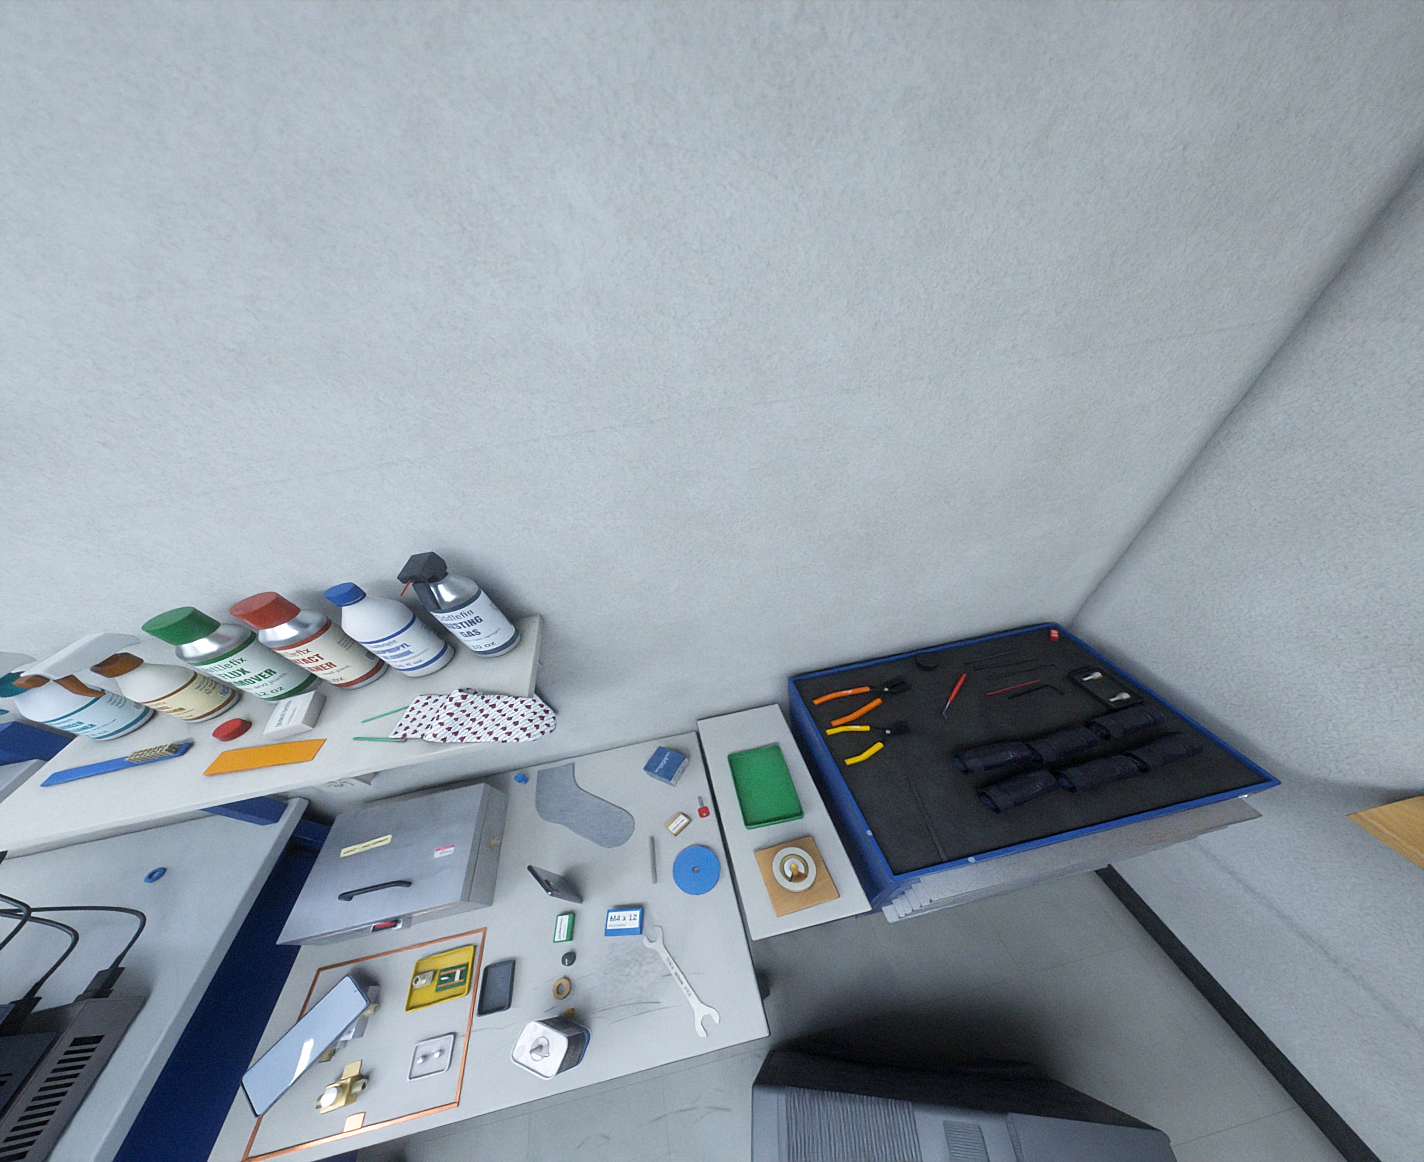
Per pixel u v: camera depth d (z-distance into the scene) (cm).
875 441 58.4
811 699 93.2
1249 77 38.3
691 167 35.6
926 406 56.0
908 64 33.7
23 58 26.5
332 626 55.9
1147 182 42.6
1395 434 53.2
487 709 53.7
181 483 45.6
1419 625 56.1
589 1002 71.3
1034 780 70.8
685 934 77.3
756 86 33.0
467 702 51.5
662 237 38.5
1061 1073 97.9
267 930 90.3
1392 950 69.0
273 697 58.2
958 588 87.8
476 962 77.3
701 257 40.1
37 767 63.0
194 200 31.8
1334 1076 83.2
